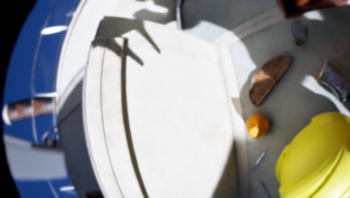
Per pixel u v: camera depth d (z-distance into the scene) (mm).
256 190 350
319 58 177
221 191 344
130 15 395
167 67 263
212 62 386
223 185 353
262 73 299
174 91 271
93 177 403
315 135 149
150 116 225
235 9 324
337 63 140
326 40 145
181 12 574
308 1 93
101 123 145
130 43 201
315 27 156
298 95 241
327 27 128
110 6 433
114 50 162
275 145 302
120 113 169
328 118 147
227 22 364
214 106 363
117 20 171
